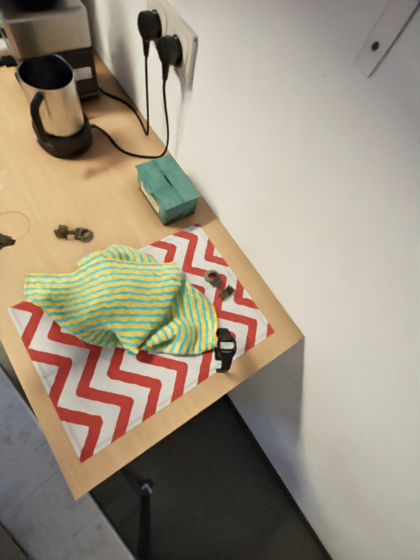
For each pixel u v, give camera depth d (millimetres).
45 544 522
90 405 480
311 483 975
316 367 621
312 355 613
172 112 625
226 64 439
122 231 611
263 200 514
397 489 583
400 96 279
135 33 603
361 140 328
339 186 378
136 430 481
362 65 289
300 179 425
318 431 753
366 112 310
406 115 282
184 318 556
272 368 808
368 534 793
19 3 533
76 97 569
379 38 268
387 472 584
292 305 589
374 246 376
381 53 272
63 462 445
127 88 749
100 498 1164
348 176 361
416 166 295
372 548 814
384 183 329
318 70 331
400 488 573
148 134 725
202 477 1260
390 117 294
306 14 315
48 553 518
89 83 687
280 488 1303
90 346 514
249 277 629
